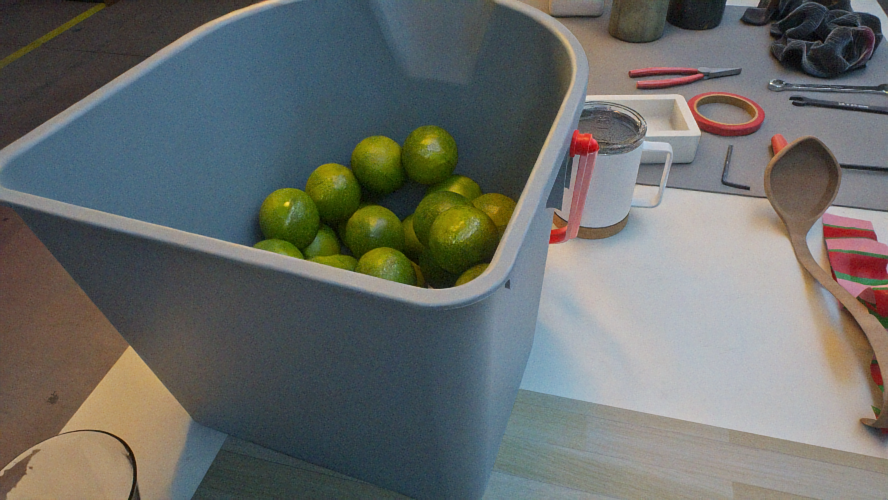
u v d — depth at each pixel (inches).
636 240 25.81
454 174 22.99
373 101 22.66
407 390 12.66
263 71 20.19
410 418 13.65
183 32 136.53
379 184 22.42
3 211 90.16
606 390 20.41
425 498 17.41
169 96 17.17
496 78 20.46
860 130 31.10
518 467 18.48
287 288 11.25
